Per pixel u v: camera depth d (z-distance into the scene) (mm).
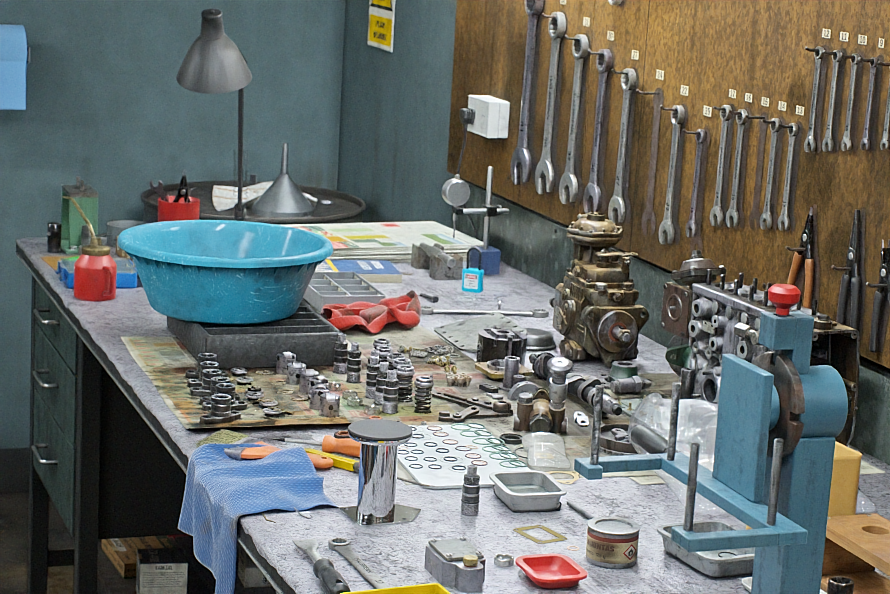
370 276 4080
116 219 5378
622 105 3767
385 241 4350
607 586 2387
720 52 3401
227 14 5363
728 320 3086
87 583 3913
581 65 3909
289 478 2675
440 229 4538
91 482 3870
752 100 3302
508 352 3407
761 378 2035
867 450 3028
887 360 2941
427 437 2958
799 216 3168
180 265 3302
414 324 3655
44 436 4229
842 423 2085
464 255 4368
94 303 3745
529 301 3989
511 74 4276
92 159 5320
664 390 3335
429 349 3513
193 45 4012
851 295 3027
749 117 3252
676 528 1961
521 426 3027
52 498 4148
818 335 2969
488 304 3938
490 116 4277
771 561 2128
